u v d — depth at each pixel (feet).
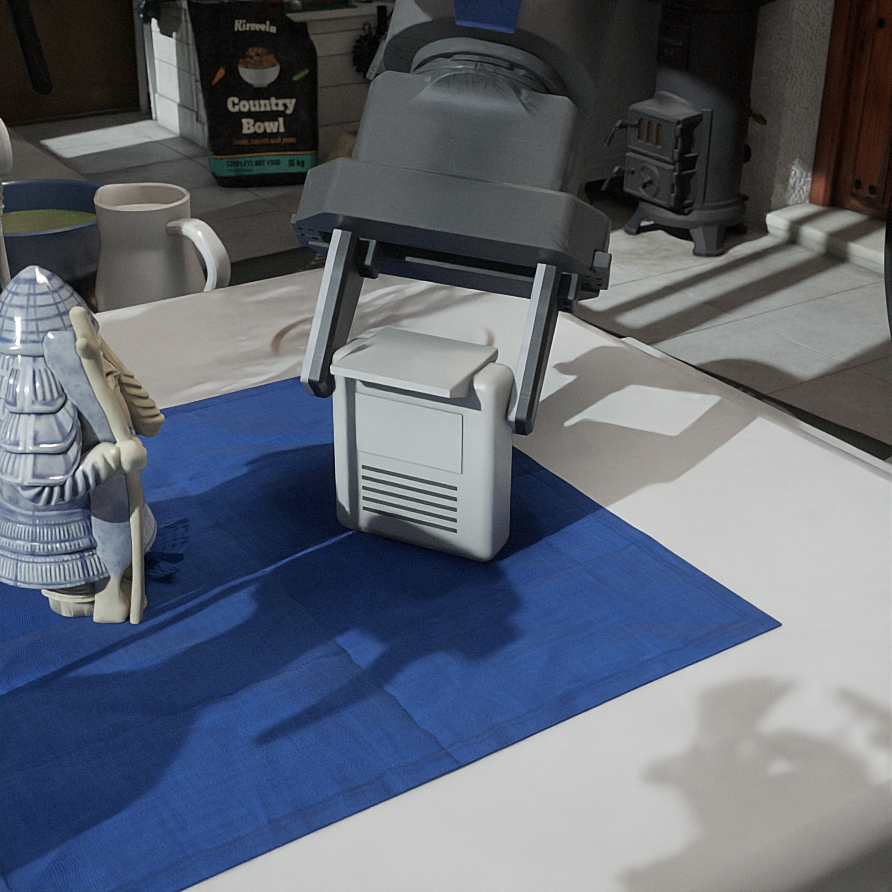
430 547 1.729
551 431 2.061
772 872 1.250
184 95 14.802
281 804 1.316
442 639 1.564
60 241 3.135
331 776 1.353
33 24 4.605
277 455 1.977
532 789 1.342
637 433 2.056
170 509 1.824
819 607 1.634
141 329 2.422
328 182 1.676
